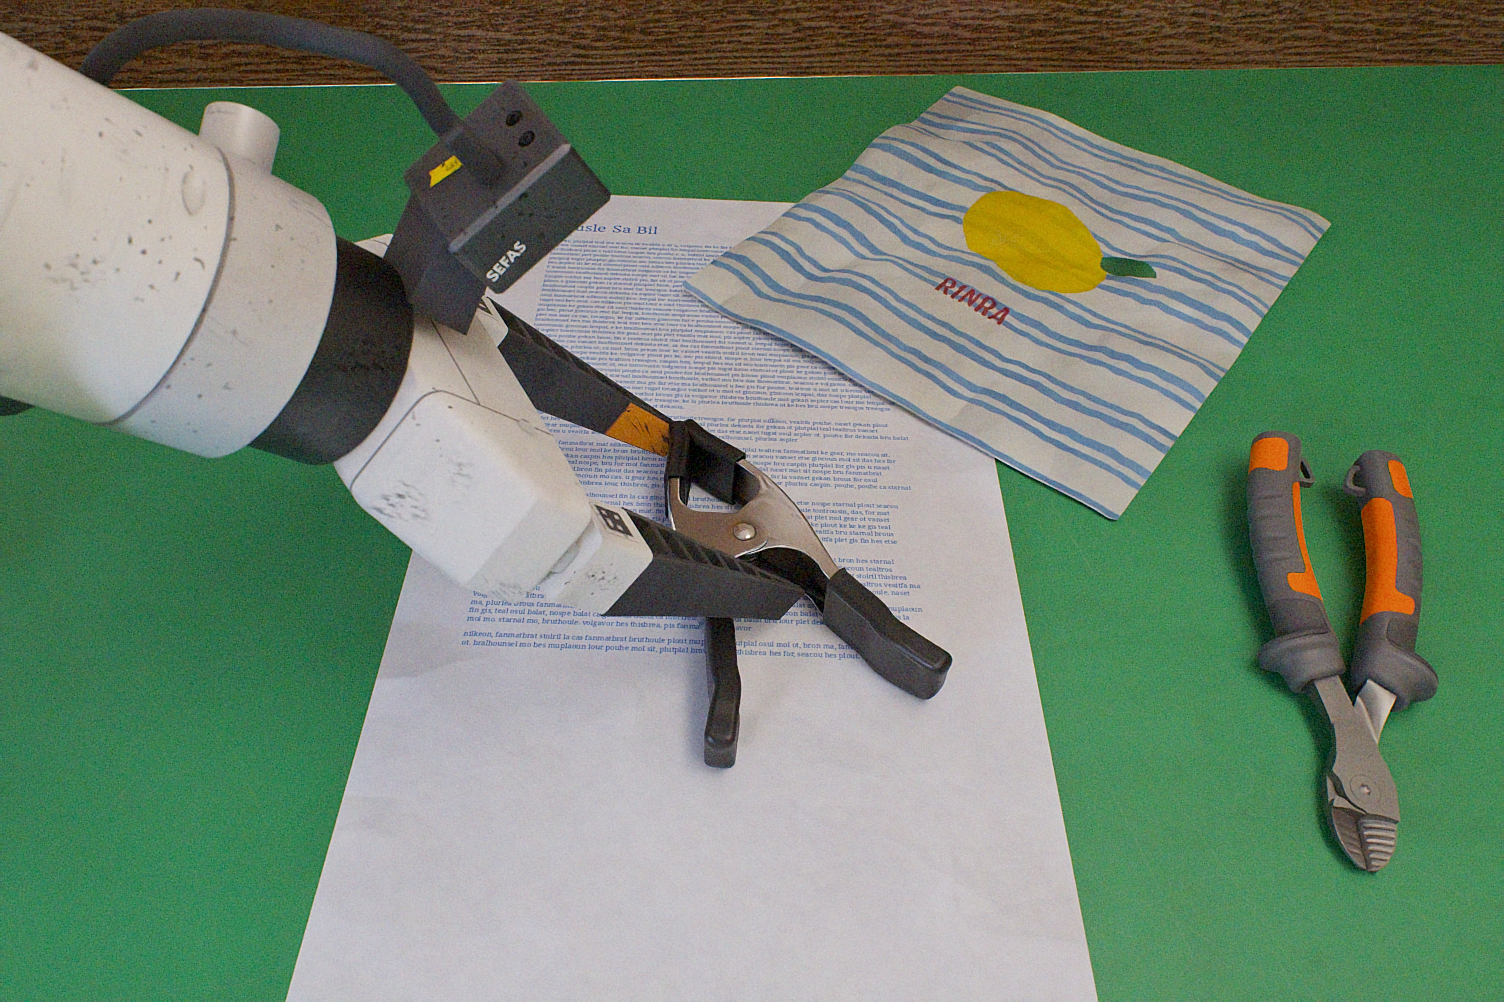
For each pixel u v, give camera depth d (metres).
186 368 0.255
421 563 0.455
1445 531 0.490
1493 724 0.424
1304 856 0.384
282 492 0.479
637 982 0.347
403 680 0.417
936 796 0.394
